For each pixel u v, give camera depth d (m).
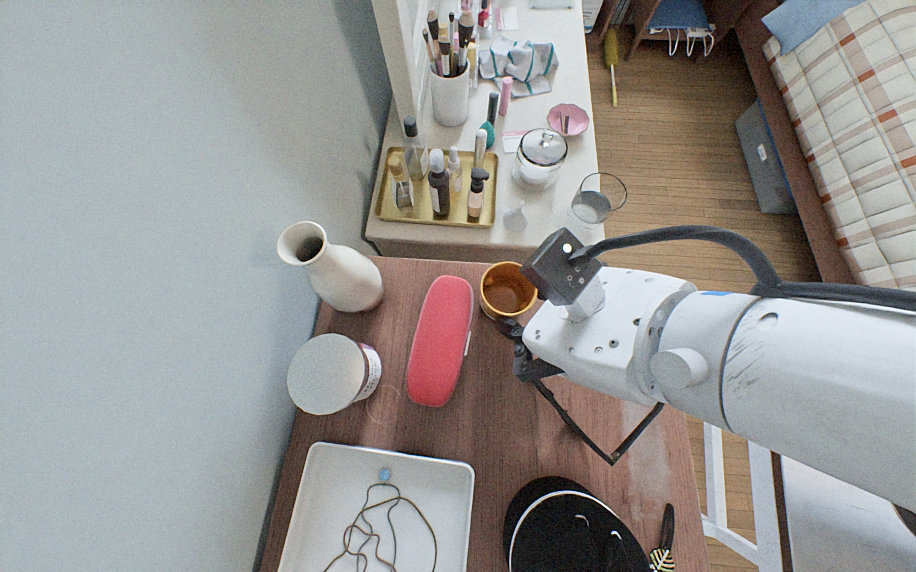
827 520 0.383
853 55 1.009
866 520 0.382
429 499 0.304
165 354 0.196
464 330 0.323
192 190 0.207
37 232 0.134
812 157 1.097
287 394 0.340
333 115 0.404
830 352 0.102
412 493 0.306
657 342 0.166
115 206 0.163
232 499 0.265
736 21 1.520
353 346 0.282
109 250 0.161
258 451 0.296
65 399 0.147
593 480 0.310
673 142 1.519
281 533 0.300
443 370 0.309
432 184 0.442
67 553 0.152
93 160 0.152
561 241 0.194
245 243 0.260
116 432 0.171
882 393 0.090
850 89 1.005
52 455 0.144
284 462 0.344
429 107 0.617
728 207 1.390
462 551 0.286
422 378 0.307
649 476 0.311
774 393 0.112
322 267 0.246
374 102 0.562
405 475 0.311
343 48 0.420
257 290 0.279
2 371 0.126
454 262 0.394
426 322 0.326
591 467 0.314
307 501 0.304
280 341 0.320
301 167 0.337
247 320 0.269
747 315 0.129
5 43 0.121
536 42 0.676
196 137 0.207
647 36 1.573
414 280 0.386
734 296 0.144
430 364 0.311
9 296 0.127
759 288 0.139
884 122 0.920
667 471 0.312
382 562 0.286
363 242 0.555
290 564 0.287
